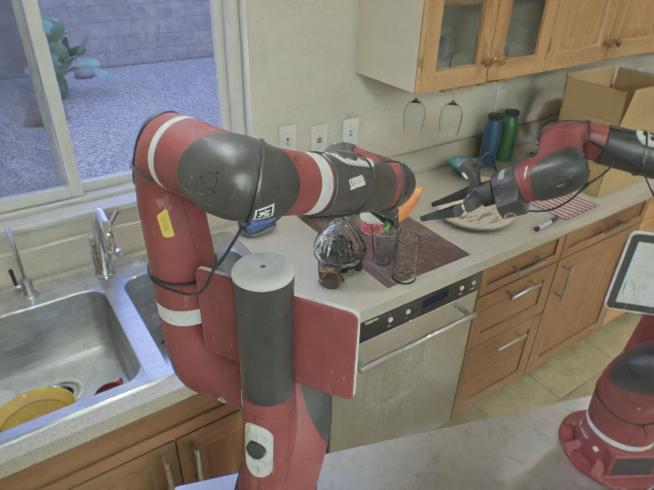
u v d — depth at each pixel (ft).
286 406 2.538
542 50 6.074
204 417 4.312
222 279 2.450
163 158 2.157
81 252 5.117
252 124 5.607
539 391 7.920
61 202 5.015
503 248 5.666
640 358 3.095
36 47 4.368
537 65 6.146
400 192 2.944
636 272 3.011
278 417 2.536
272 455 2.642
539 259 6.215
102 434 3.667
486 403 7.698
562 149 3.376
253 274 2.170
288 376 2.457
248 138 2.081
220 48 5.328
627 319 9.433
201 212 2.618
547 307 7.104
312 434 2.759
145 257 5.336
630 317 9.484
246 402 2.535
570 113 6.768
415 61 5.198
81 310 4.893
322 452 2.835
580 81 6.482
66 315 4.831
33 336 4.739
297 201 2.210
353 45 5.869
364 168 2.603
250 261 2.252
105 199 5.188
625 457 3.529
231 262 5.569
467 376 6.689
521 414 4.110
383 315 5.013
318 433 2.782
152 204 2.426
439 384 6.318
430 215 3.825
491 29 5.461
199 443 4.420
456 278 5.317
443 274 5.218
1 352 4.636
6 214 4.790
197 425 4.308
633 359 3.136
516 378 7.614
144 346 4.227
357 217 6.182
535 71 6.175
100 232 4.631
